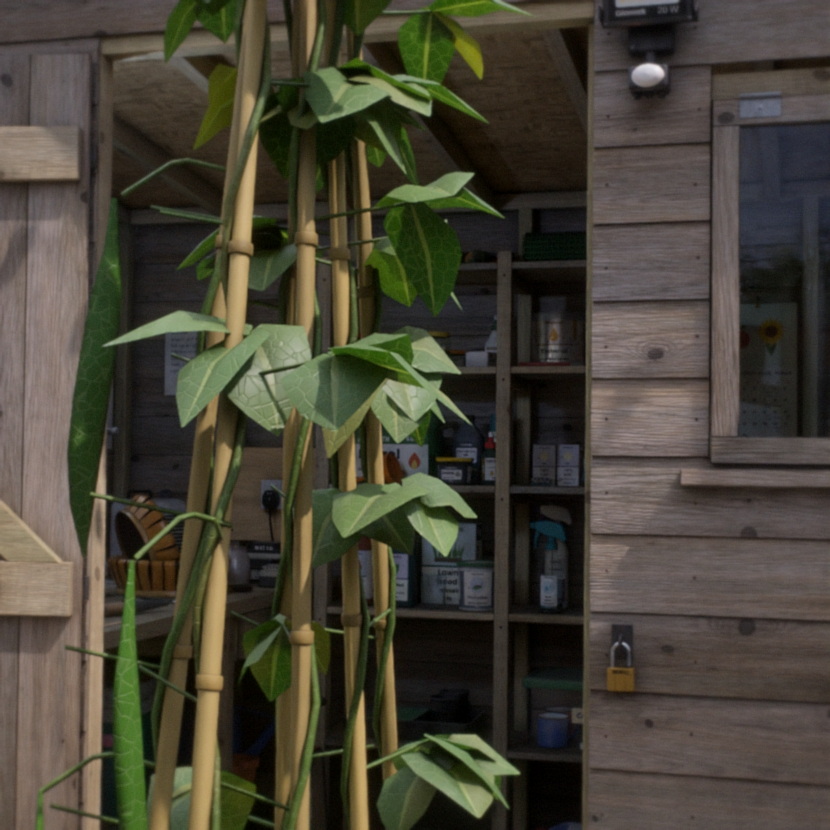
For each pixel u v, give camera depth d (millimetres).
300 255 656
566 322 3739
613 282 2116
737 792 2043
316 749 3617
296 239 657
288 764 755
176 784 651
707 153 2087
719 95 2093
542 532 3689
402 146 758
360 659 709
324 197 4080
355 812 712
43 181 2347
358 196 749
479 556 3896
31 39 2406
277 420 589
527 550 3904
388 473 3719
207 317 619
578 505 3914
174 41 745
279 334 608
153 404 4284
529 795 3925
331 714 4093
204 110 3375
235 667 4133
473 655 3982
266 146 716
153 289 4296
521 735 3828
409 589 3774
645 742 2080
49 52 2396
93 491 640
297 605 638
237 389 585
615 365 2111
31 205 2348
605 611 2109
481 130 3441
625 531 2098
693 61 2094
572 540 3915
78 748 2318
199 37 2332
